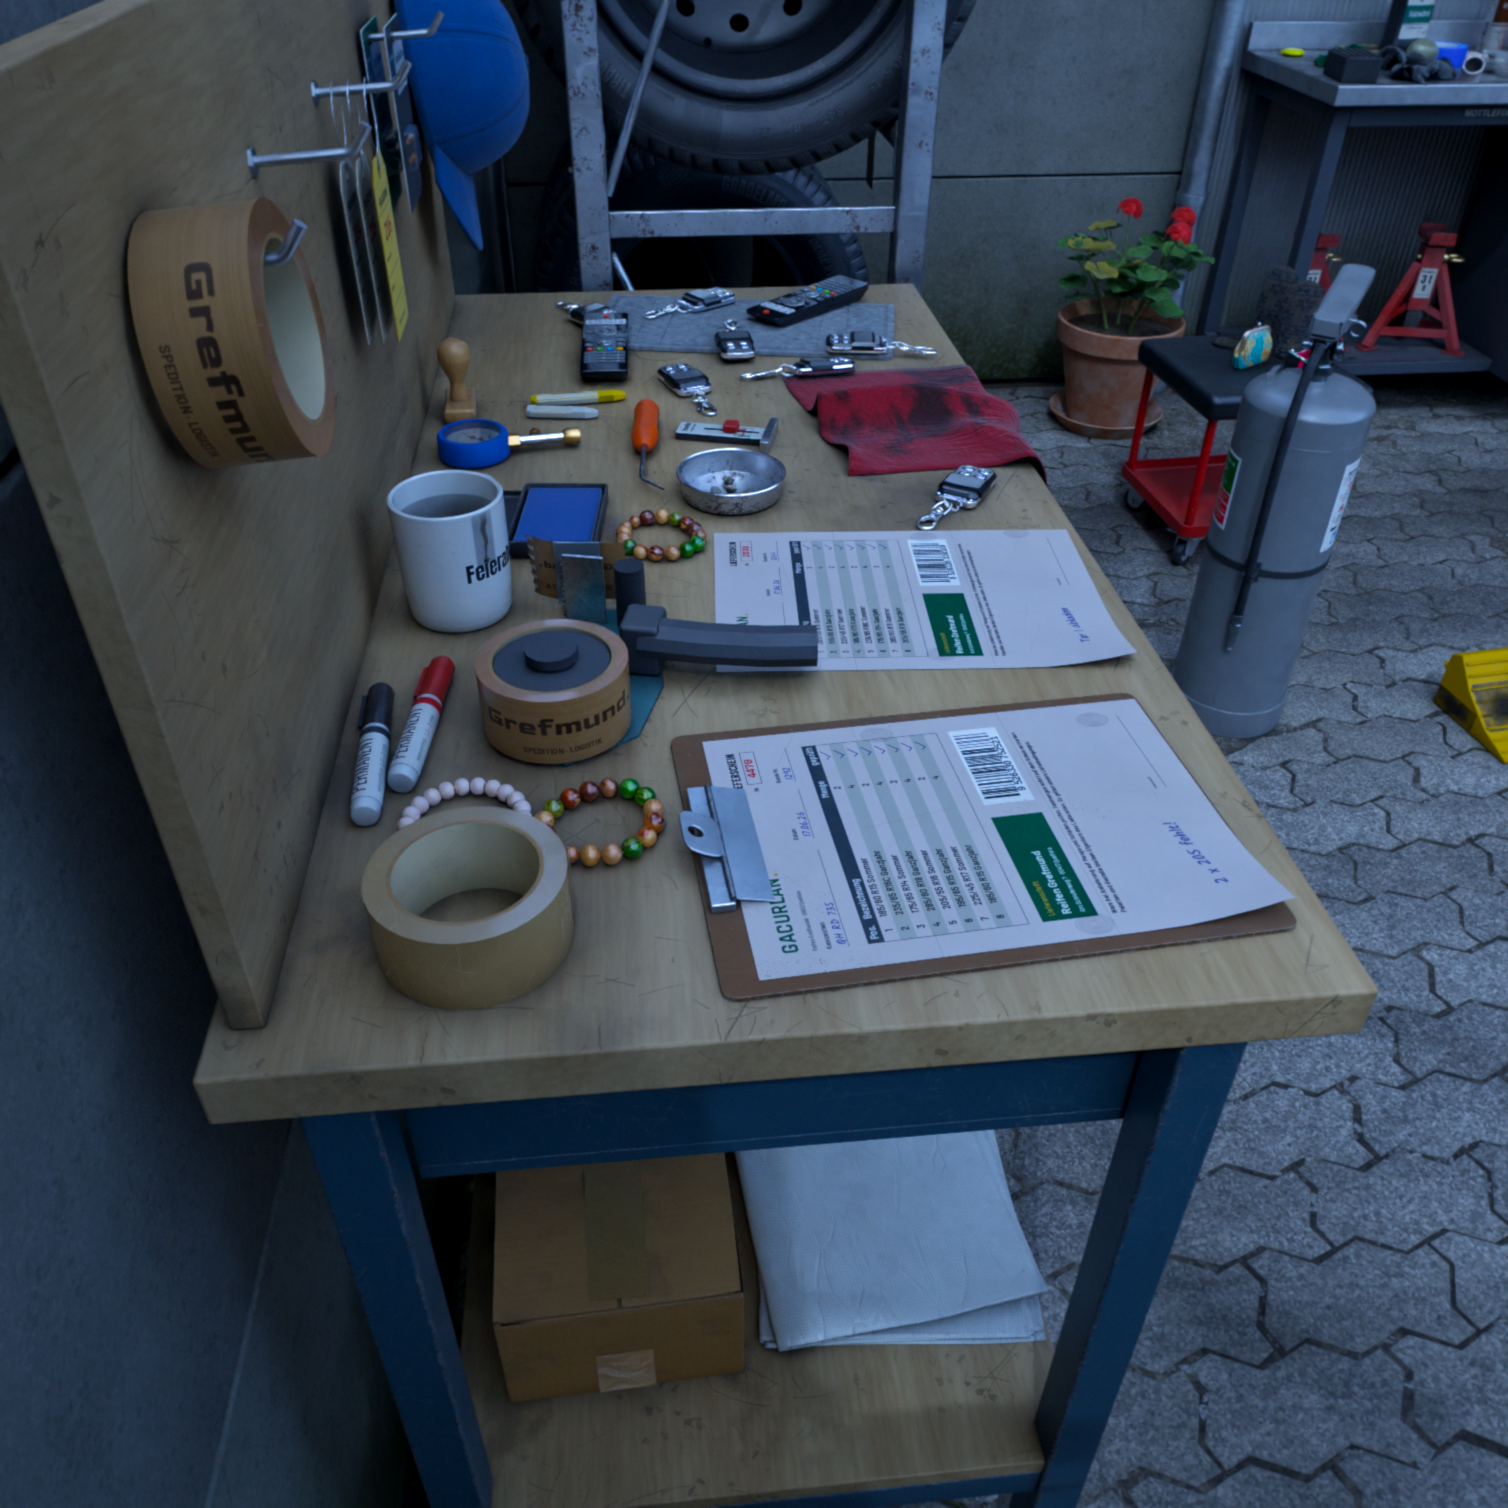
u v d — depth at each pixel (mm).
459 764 805
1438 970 1825
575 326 1467
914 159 1546
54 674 599
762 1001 649
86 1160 603
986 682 884
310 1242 969
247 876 616
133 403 507
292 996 649
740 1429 1058
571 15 1417
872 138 1998
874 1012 643
